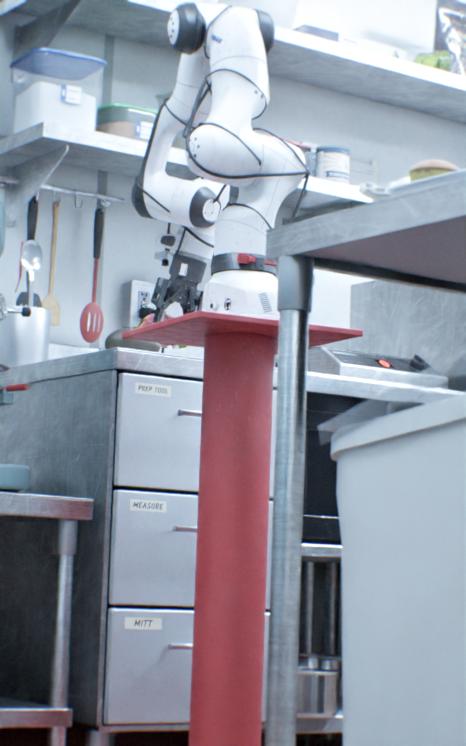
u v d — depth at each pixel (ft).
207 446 10.327
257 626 10.193
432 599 6.499
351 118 15.318
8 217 13.194
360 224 6.713
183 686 11.076
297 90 14.984
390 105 15.604
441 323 13.630
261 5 13.769
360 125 15.373
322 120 15.120
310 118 15.043
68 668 10.822
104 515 10.935
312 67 14.553
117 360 10.997
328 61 14.370
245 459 10.245
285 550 6.950
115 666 10.794
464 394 6.417
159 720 10.949
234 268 10.382
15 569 11.858
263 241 10.496
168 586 11.075
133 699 10.850
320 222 6.930
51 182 13.461
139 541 10.976
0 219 10.945
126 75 13.955
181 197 11.733
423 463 6.586
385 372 12.893
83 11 13.313
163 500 11.108
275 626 6.922
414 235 6.815
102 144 12.607
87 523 11.102
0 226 10.941
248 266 10.376
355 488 6.912
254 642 10.164
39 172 12.864
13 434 12.087
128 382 11.027
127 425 10.996
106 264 13.695
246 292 10.176
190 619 11.152
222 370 10.327
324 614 14.513
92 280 13.607
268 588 11.536
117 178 13.823
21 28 13.388
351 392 12.096
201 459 10.381
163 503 11.103
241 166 10.475
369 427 6.848
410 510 6.632
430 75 14.452
